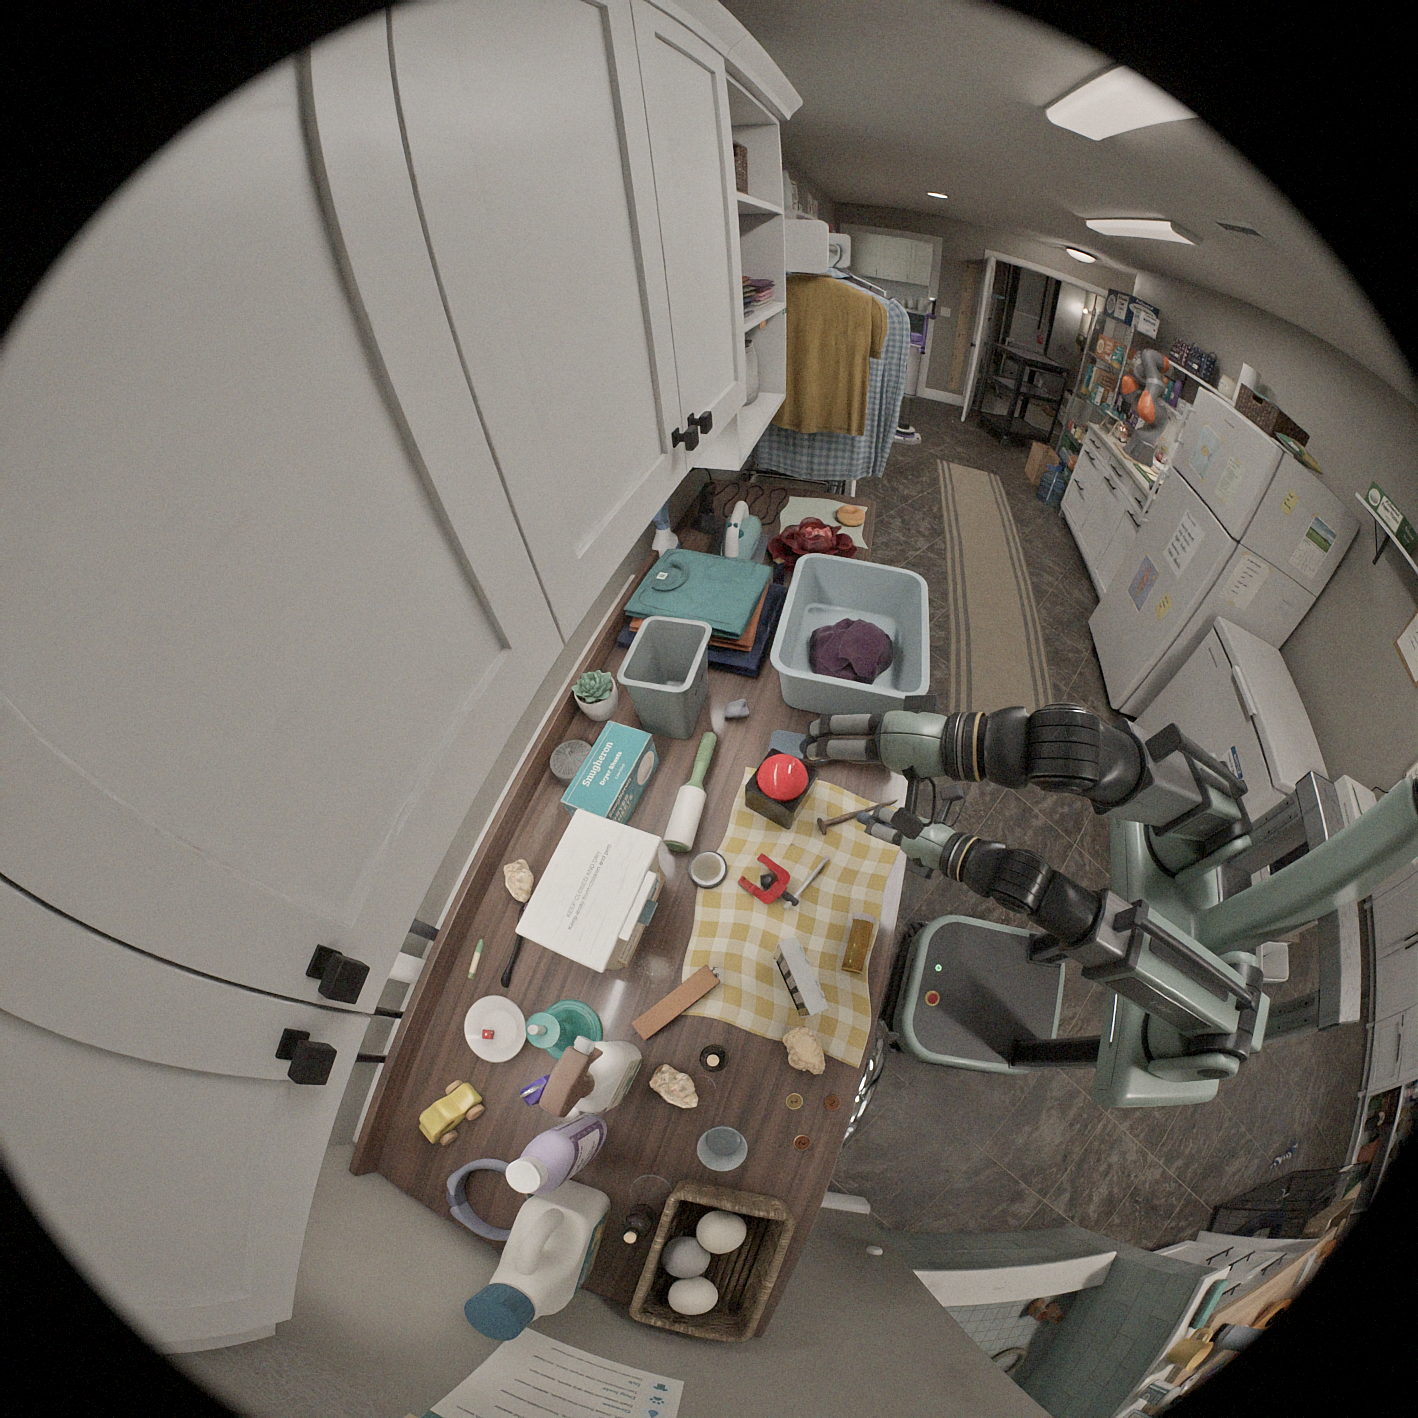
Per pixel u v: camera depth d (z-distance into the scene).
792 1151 0.538
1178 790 0.330
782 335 1.018
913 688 0.841
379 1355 0.131
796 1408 0.187
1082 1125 1.085
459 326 0.196
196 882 0.141
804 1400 0.203
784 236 0.767
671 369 0.467
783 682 0.888
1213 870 0.560
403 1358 0.144
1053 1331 0.446
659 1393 0.209
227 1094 0.144
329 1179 0.410
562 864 0.660
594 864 0.657
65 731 0.075
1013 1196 1.000
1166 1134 0.931
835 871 0.765
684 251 0.396
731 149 0.347
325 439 0.162
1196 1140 0.849
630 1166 0.539
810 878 0.751
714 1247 0.418
